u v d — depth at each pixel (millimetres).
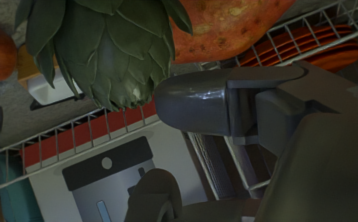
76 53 530
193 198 1127
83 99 1016
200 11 671
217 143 1418
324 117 227
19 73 716
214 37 679
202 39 682
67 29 534
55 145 1167
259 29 689
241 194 1402
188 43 688
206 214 303
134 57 535
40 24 531
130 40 528
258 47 1095
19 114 1019
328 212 191
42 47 527
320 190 197
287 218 194
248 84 270
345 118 224
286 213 195
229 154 1413
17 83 867
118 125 1155
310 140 216
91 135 1083
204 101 277
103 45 530
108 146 1154
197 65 1042
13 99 929
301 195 198
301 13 1078
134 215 247
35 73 715
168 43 553
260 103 263
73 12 534
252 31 686
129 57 532
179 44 691
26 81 726
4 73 642
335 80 260
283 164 211
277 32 1143
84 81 540
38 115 1069
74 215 1151
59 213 1155
